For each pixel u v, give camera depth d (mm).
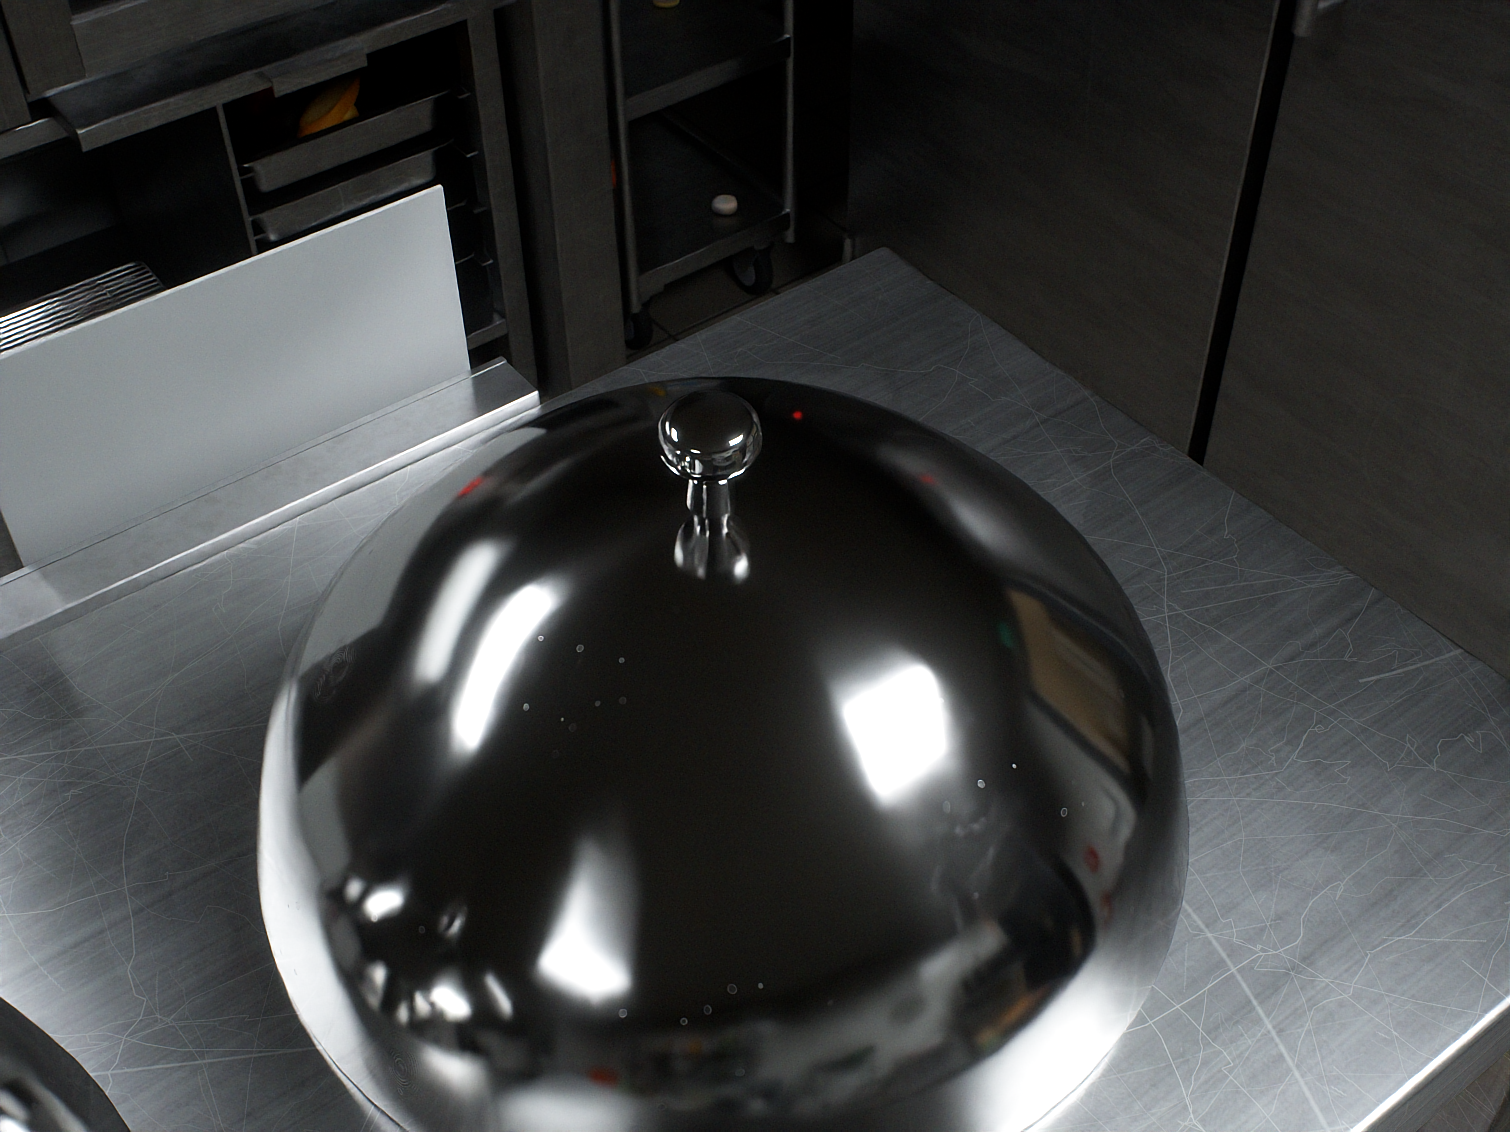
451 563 421
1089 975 408
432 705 402
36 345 508
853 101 2604
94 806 486
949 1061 389
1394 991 440
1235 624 529
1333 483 2156
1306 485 2194
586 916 379
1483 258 1843
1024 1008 396
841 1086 382
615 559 406
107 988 445
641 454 431
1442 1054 428
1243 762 492
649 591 399
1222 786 486
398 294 576
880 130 2581
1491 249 1830
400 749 404
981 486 446
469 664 401
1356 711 504
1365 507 2130
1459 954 447
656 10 2757
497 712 393
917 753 388
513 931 383
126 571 545
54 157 2814
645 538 409
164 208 2637
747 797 378
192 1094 424
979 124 2398
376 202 2606
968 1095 396
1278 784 486
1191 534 556
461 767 393
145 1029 437
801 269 3070
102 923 459
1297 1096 420
